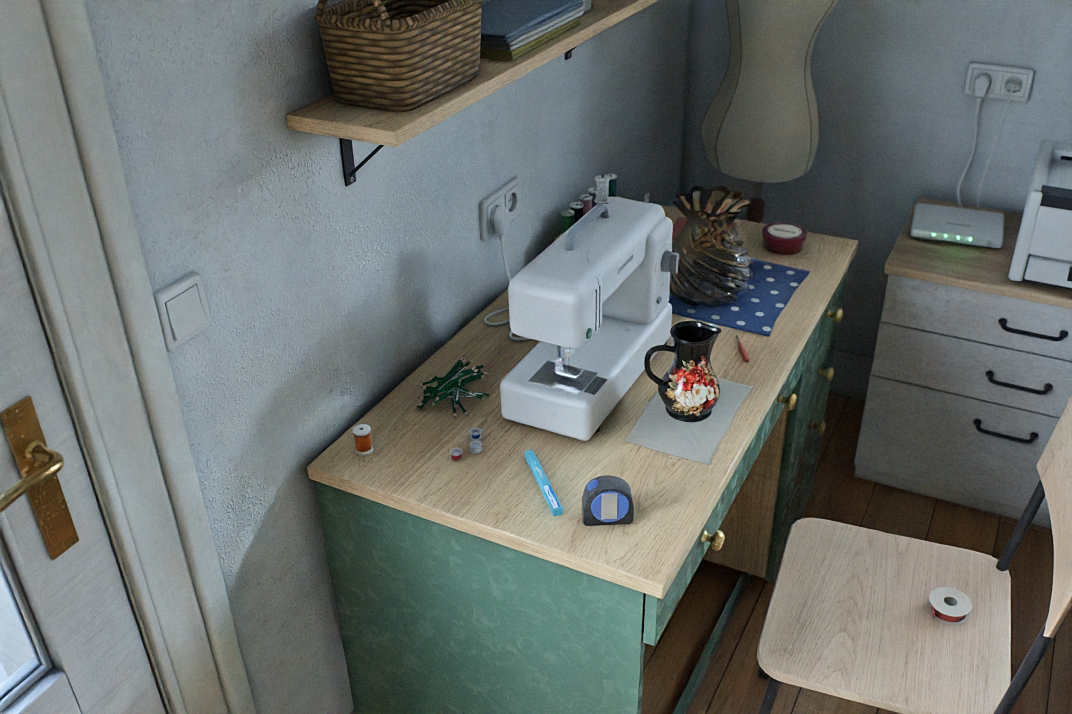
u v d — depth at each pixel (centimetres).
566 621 148.2
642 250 167.7
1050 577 237.1
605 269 155.3
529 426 165.3
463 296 194.4
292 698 172.2
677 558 138.1
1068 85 237.9
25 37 98.4
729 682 213.5
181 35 118.0
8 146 99.8
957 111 252.6
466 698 169.9
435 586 158.9
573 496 149.9
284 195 141.1
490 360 183.0
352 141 152.2
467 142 182.5
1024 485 242.8
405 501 150.3
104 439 120.1
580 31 172.4
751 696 210.2
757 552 228.8
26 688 121.6
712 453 157.9
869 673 157.3
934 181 263.6
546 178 215.3
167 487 131.2
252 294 139.9
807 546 182.4
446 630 163.2
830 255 216.5
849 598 171.2
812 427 227.9
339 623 177.0
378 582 165.5
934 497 263.0
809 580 175.1
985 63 243.8
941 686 154.7
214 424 138.9
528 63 158.2
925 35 247.6
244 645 156.5
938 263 232.2
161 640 136.9
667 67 265.4
